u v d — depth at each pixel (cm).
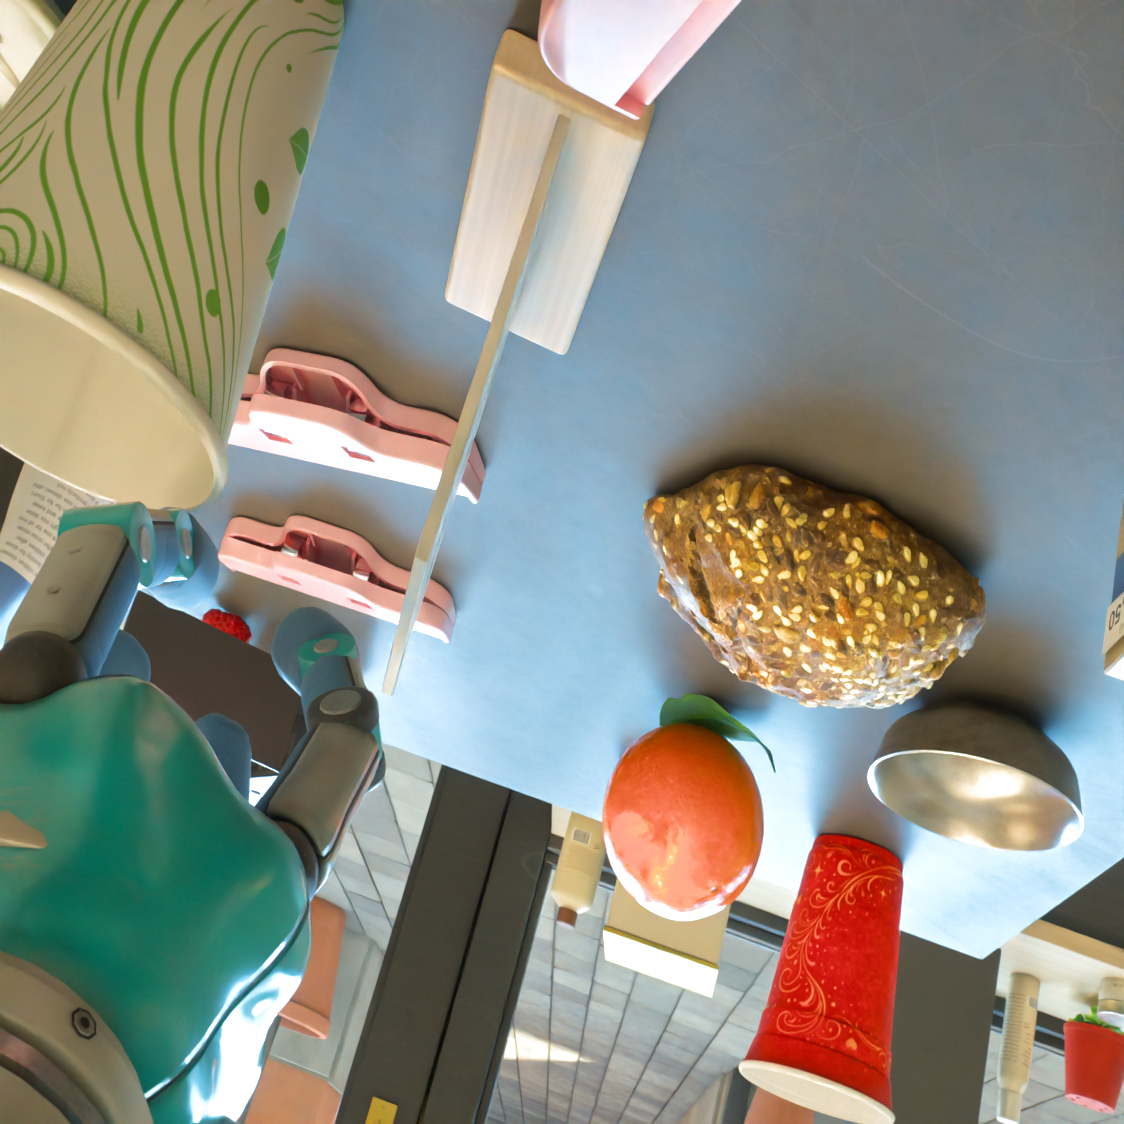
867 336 36.0
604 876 219.6
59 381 32.0
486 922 214.8
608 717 65.8
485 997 210.6
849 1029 63.6
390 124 35.4
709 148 32.3
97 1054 17.6
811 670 43.7
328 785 24.8
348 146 36.7
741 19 28.9
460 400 45.8
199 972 19.7
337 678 28.2
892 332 35.6
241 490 58.0
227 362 28.1
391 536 56.8
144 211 26.5
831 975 64.7
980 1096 182.8
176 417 32.0
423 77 33.5
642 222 35.3
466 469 47.2
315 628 30.3
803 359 37.7
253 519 60.2
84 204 25.9
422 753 81.1
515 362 42.7
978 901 69.8
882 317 35.2
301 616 30.9
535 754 74.1
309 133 31.3
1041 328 33.6
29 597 23.3
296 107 30.3
